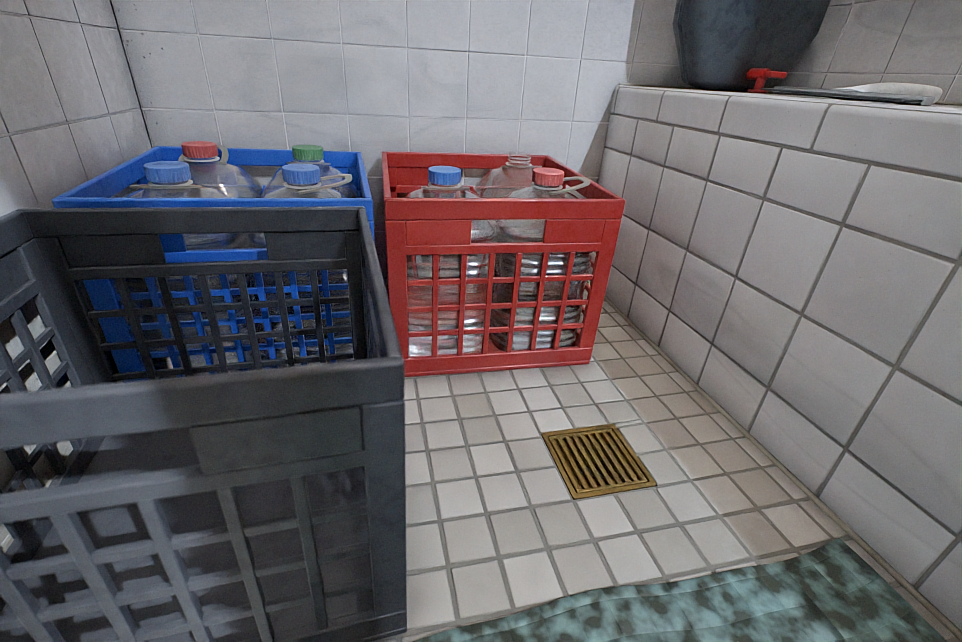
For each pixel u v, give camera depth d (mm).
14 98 472
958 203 386
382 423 267
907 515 440
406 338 666
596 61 865
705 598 421
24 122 484
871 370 463
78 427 217
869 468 473
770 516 509
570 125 913
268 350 618
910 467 434
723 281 650
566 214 615
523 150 917
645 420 645
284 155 790
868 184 454
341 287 600
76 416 214
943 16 689
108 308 536
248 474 258
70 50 570
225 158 709
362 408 258
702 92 675
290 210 498
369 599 399
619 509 509
